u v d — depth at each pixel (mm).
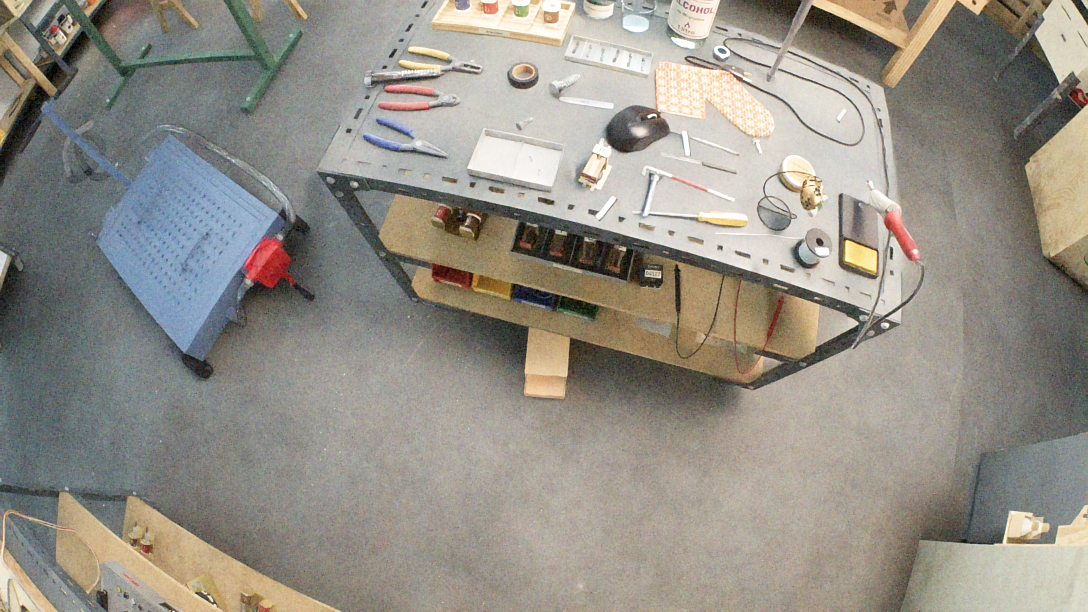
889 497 1383
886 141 807
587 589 1340
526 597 1334
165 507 1371
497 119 803
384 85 829
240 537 1359
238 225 1443
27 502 1317
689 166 780
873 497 1386
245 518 1377
